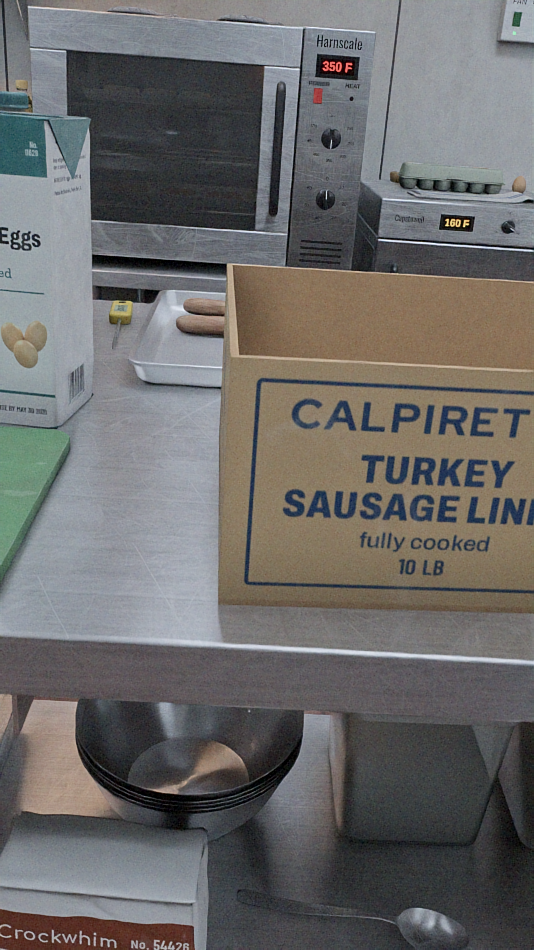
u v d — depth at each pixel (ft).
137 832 2.427
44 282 2.047
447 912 3.360
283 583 1.482
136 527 1.739
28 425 2.213
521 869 3.579
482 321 2.137
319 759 4.099
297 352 2.143
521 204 7.324
